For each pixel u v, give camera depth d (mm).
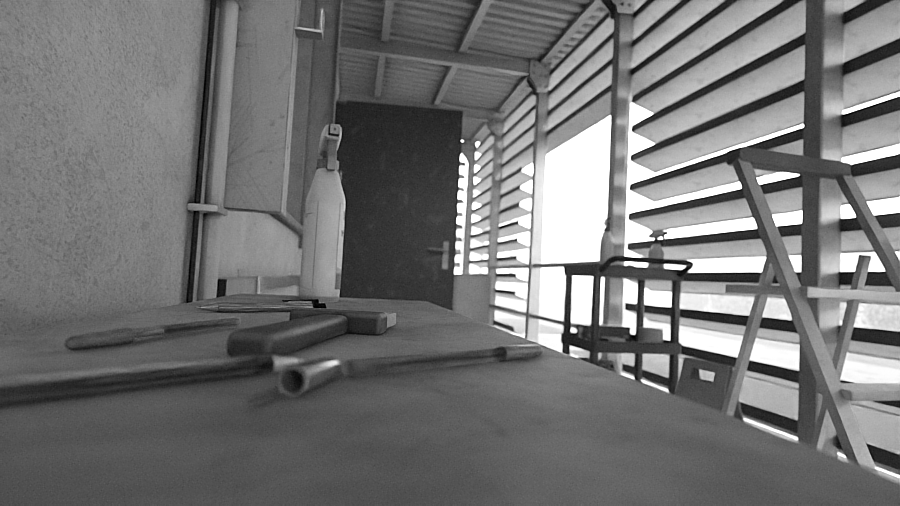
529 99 5398
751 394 4375
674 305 2359
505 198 6075
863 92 1890
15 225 441
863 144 1889
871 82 1827
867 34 1859
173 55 777
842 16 1856
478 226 7485
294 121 2668
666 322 3058
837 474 129
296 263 2633
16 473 104
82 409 150
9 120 425
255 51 1036
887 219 1658
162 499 96
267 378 206
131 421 141
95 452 117
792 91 2058
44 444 120
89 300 574
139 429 135
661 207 2894
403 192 3563
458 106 6219
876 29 1824
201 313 470
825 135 1796
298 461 118
